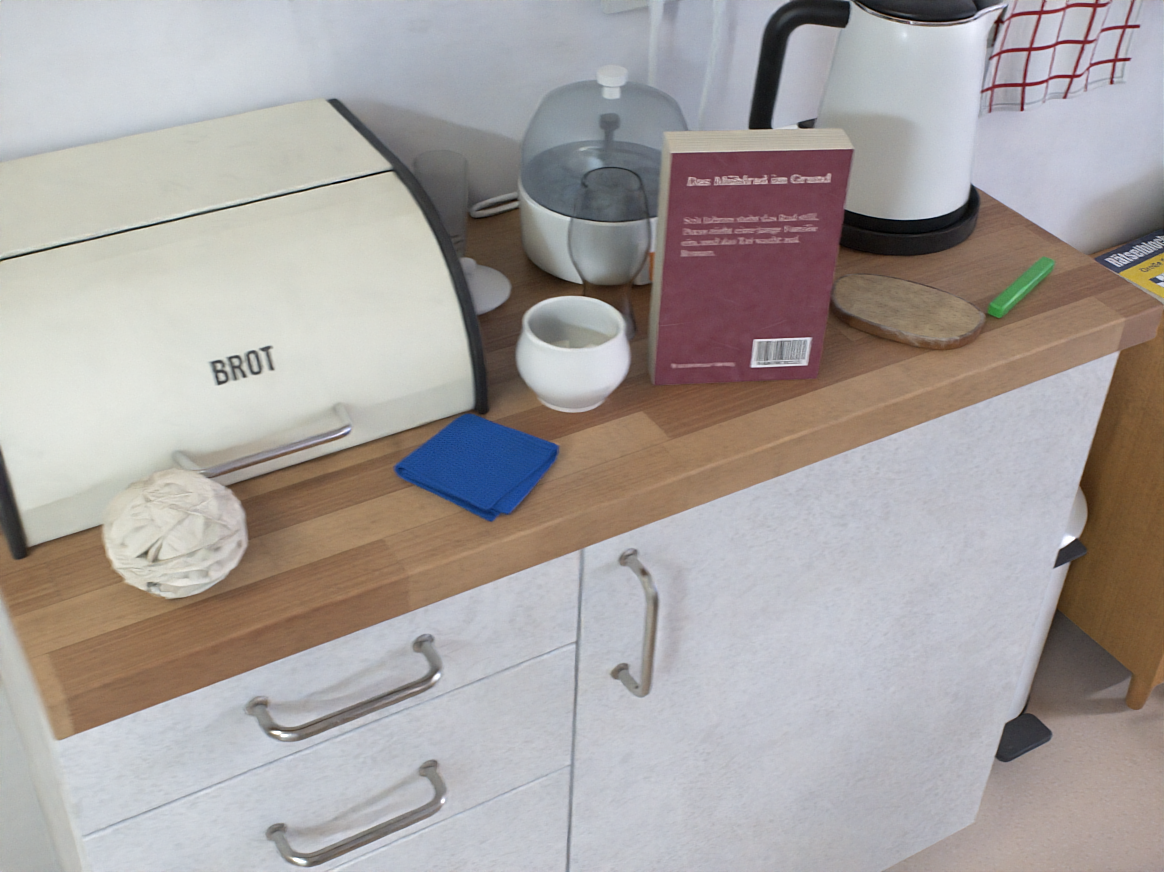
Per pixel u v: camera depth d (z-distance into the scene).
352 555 1.009
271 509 1.044
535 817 1.291
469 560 1.021
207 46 1.177
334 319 1.064
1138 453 1.909
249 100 1.221
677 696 1.302
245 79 1.209
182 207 1.081
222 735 1.033
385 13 1.242
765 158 1.068
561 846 1.338
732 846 1.504
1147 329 1.316
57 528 0.999
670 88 1.444
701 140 1.073
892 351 1.232
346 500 1.055
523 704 1.193
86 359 0.991
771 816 1.512
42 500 0.984
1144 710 2.080
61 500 0.991
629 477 1.087
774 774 1.468
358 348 1.071
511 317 1.252
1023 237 1.394
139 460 1.010
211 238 1.061
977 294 1.309
